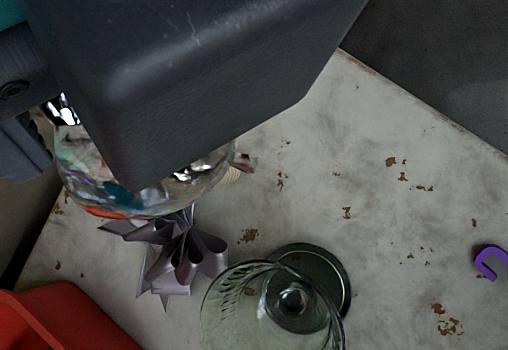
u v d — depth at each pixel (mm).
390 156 353
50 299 426
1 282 567
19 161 111
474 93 1024
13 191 484
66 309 428
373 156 357
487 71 1011
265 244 396
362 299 374
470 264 344
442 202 345
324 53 61
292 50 53
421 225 352
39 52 68
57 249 471
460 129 336
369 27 1079
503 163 329
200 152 70
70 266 468
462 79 1029
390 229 360
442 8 1024
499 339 344
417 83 1060
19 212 513
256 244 398
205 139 65
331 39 57
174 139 57
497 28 994
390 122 350
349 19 55
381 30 1071
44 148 121
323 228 377
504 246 335
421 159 346
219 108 56
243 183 395
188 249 387
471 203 339
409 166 350
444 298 353
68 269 469
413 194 351
